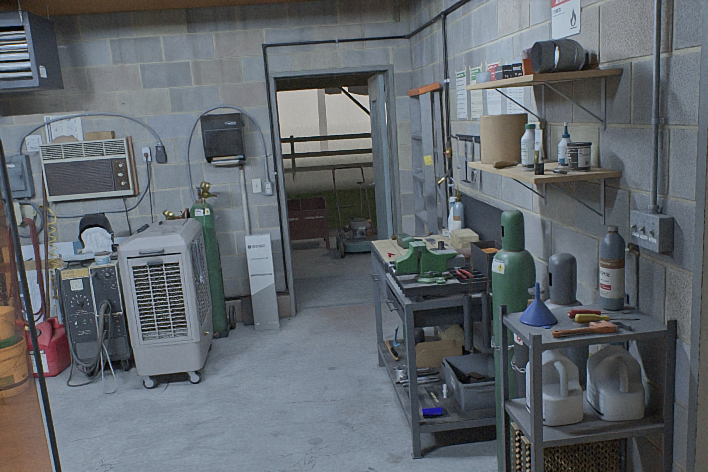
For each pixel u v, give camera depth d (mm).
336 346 4669
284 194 5232
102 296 4277
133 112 4987
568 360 1950
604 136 2131
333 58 5072
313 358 4472
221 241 5256
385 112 5405
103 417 3795
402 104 5200
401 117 5220
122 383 4282
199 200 4875
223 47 4966
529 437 1887
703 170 1628
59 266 5096
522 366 2489
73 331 4277
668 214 1808
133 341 4033
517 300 2645
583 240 2358
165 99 4994
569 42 1960
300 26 5002
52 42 4341
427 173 4244
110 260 4288
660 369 1922
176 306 4018
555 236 2609
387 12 5053
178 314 4039
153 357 4053
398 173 5300
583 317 1891
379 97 5385
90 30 4839
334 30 5032
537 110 2676
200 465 3183
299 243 8543
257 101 5072
